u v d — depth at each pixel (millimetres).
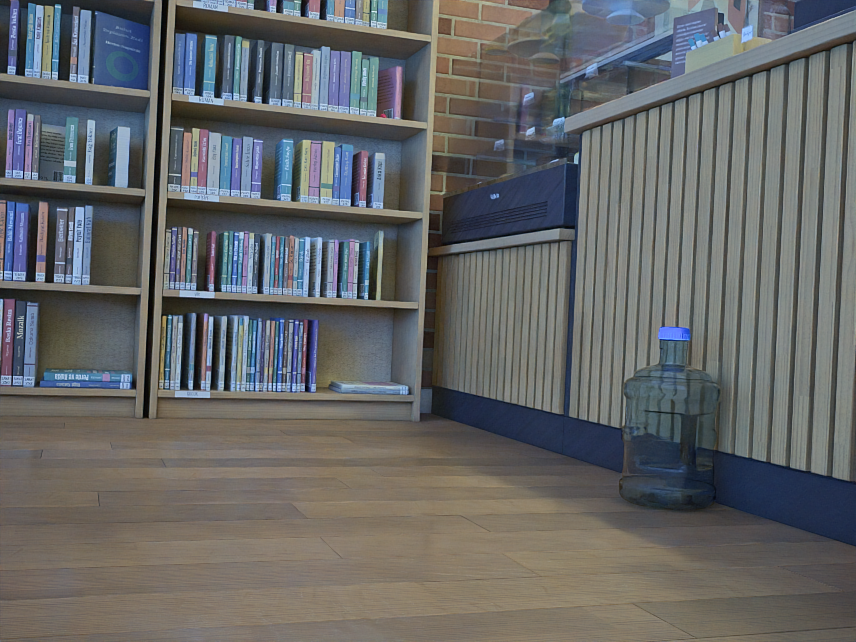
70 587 1267
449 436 3101
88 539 1529
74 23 3135
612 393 2520
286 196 3365
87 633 1093
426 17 3557
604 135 2617
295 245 3375
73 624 1122
